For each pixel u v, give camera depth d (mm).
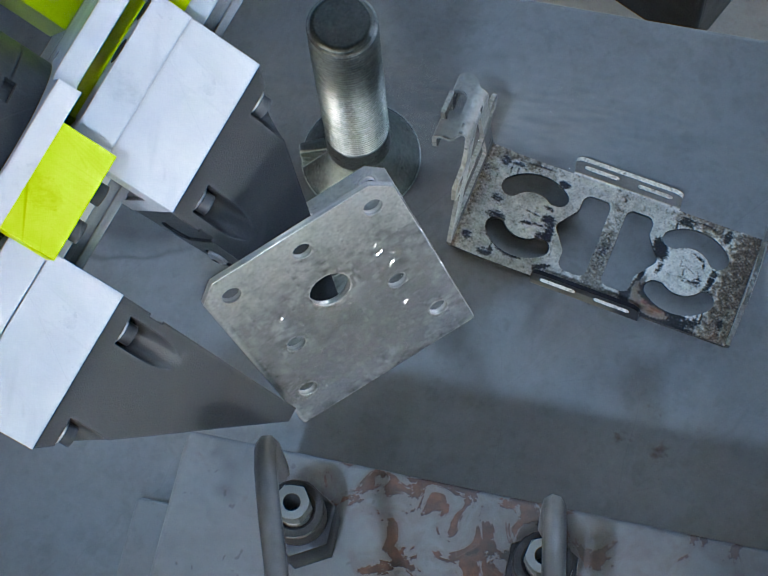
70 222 398
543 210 808
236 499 553
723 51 835
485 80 836
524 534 544
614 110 827
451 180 819
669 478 764
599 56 837
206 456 558
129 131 414
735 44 836
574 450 770
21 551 768
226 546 548
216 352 795
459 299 465
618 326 789
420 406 781
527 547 510
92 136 409
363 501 551
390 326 461
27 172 394
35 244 396
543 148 822
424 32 847
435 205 815
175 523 551
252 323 439
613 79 832
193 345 433
